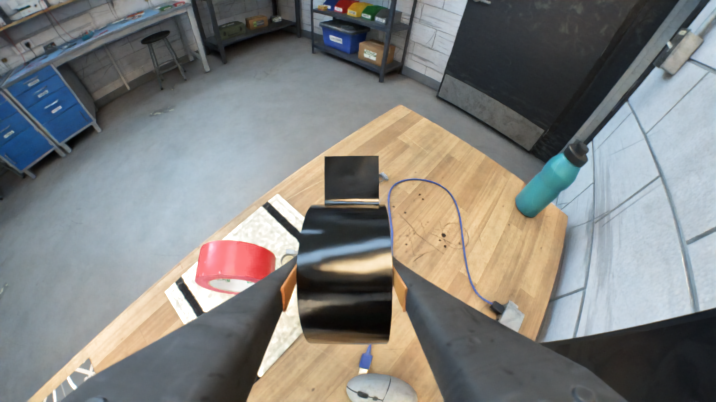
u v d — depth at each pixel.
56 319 0.719
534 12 1.143
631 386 0.076
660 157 0.293
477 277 0.414
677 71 0.302
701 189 0.181
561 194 0.735
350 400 0.286
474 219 0.489
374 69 2.176
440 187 0.530
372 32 2.277
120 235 1.071
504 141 1.905
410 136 0.622
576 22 1.002
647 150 0.342
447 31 1.784
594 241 0.401
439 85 2.216
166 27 1.914
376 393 0.264
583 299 0.338
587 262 0.387
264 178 1.416
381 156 0.566
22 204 1.032
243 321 0.060
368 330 0.114
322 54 2.550
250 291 0.080
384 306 0.110
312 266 0.113
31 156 1.095
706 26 0.216
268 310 0.071
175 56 2.006
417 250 0.437
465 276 0.414
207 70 2.186
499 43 1.454
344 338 0.119
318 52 2.582
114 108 1.793
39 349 0.610
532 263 0.438
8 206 0.992
